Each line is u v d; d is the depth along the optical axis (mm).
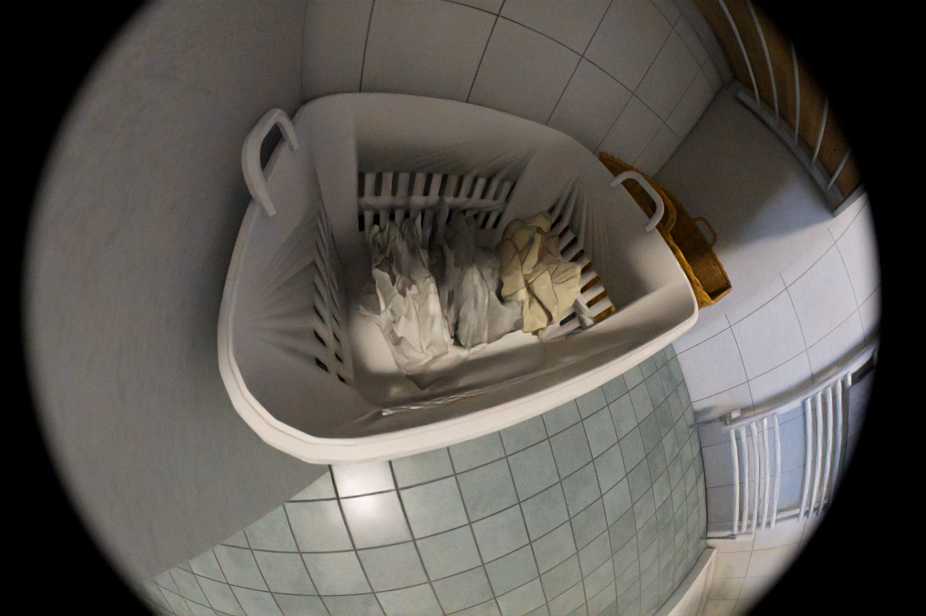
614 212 340
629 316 331
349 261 492
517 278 388
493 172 431
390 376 408
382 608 186
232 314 90
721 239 443
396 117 299
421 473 344
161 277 61
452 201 468
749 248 349
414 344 291
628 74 303
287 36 132
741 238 371
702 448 484
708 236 488
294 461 190
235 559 149
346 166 339
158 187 50
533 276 375
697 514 349
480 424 98
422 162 379
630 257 325
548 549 300
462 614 201
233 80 82
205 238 101
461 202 476
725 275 425
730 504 267
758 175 252
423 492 328
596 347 369
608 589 231
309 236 246
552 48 273
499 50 280
